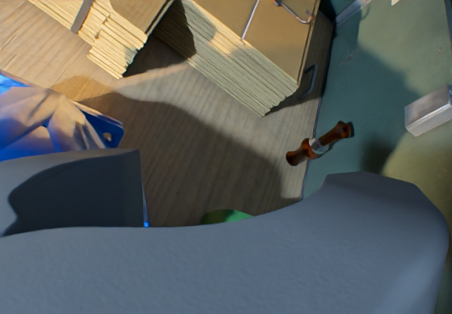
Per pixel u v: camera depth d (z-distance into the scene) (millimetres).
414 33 744
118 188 114
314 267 51
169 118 646
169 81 678
